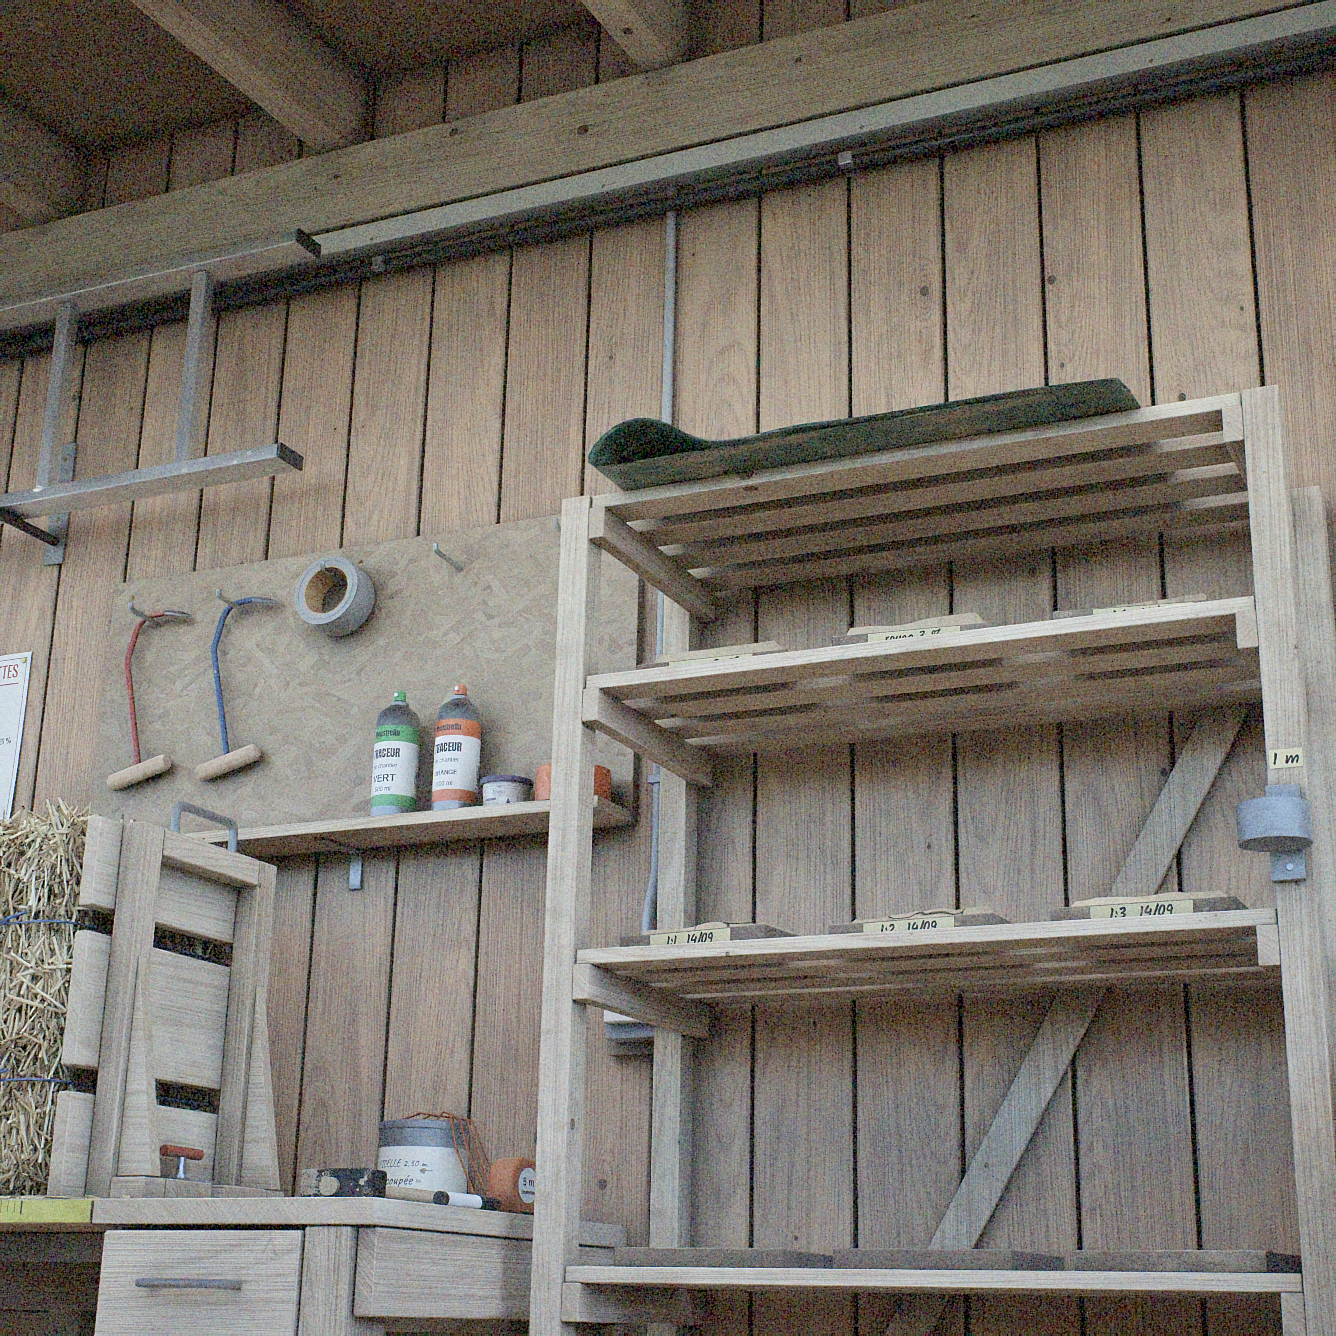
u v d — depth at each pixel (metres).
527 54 3.380
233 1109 2.654
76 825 2.561
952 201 2.957
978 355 2.868
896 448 2.464
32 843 2.582
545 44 3.370
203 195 3.540
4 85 3.529
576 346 3.167
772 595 2.897
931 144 2.962
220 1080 2.678
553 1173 2.377
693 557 2.784
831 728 2.710
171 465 3.252
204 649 3.283
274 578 3.264
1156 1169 2.454
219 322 3.514
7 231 3.794
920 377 2.896
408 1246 2.220
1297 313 2.687
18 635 3.490
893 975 2.477
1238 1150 2.420
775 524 2.663
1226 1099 2.443
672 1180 2.645
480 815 2.849
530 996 2.877
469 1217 2.338
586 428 3.116
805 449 2.478
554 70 3.346
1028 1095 2.523
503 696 3.016
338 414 3.331
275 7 3.276
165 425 3.486
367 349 3.344
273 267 3.361
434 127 3.359
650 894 2.809
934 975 2.465
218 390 3.457
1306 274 2.697
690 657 2.574
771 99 3.088
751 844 2.802
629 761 2.895
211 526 3.377
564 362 3.168
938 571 2.799
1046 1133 2.521
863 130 3.008
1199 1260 2.077
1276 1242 2.374
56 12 3.318
